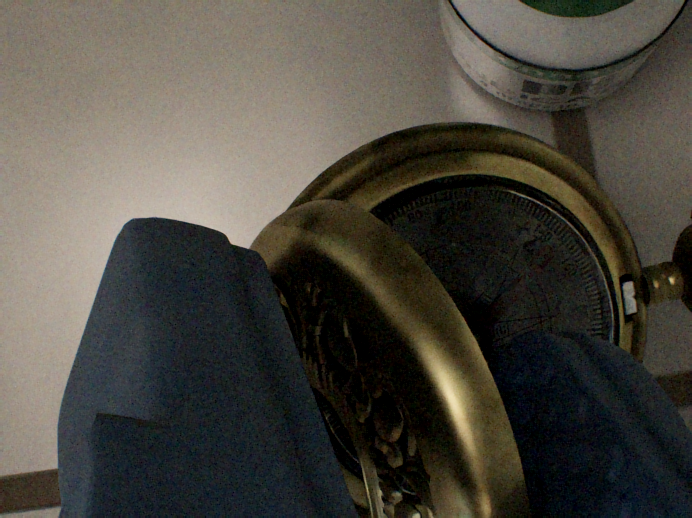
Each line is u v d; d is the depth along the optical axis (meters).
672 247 0.201
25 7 0.210
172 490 0.074
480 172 0.144
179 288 0.103
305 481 0.082
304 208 0.119
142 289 0.105
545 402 0.120
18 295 0.209
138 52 0.208
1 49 0.210
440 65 0.204
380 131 0.205
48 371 0.208
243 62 0.207
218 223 0.207
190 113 0.207
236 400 0.087
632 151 0.202
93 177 0.208
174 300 0.102
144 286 0.105
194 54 0.207
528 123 0.203
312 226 0.116
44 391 0.208
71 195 0.209
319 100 0.206
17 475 0.208
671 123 0.201
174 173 0.207
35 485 0.208
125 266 0.111
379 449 0.112
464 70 0.199
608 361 0.122
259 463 0.080
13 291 0.209
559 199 0.147
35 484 0.208
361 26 0.205
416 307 0.106
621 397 0.116
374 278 0.109
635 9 0.157
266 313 0.105
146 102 0.208
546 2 0.148
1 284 0.209
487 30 0.162
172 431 0.081
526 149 0.147
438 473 0.106
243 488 0.077
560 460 0.115
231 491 0.076
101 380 0.107
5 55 0.210
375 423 0.111
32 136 0.209
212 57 0.207
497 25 0.160
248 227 0.206
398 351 0.107
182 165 0.207
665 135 0.201
